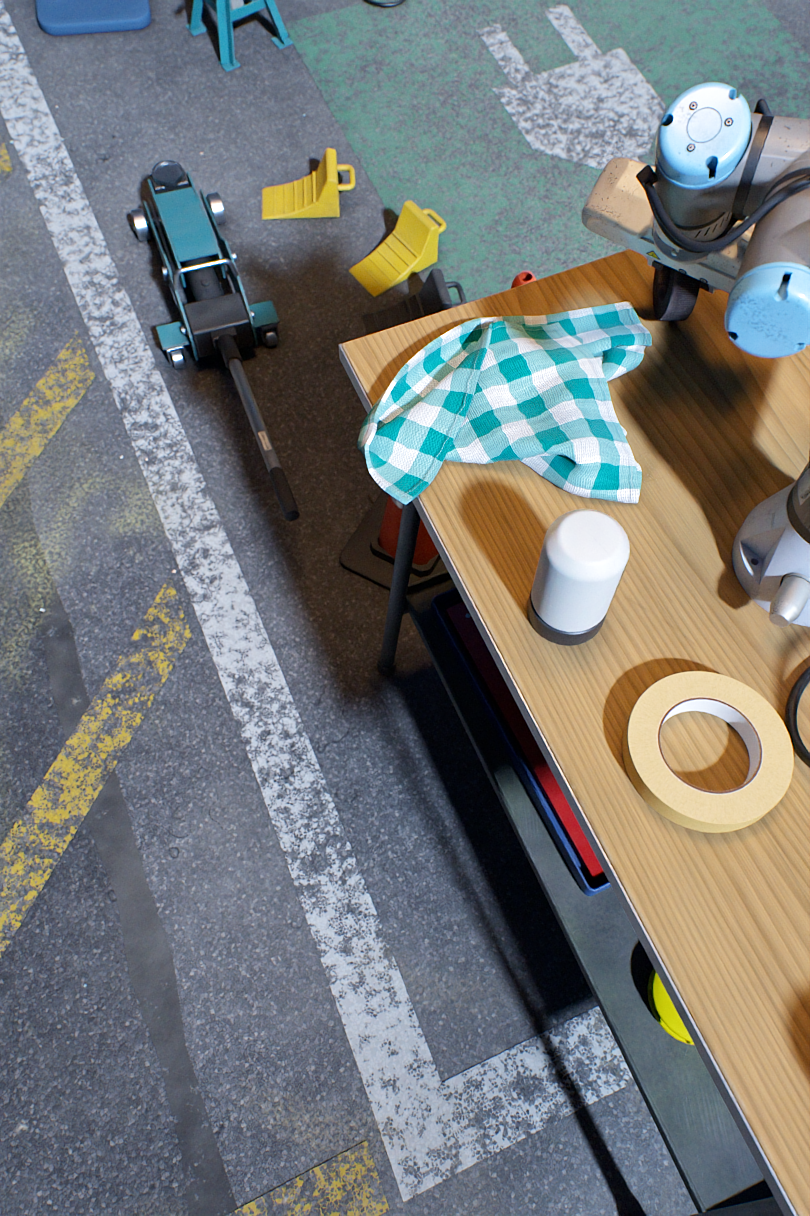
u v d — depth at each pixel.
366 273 2.095
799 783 0.792
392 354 1.000
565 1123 1.361
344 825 1.544
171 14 2.481
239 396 1.946
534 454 0.907
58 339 2.006
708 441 0.950
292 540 1.790
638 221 0.868
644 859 0.762
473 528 0.903
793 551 0.814
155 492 1.835
